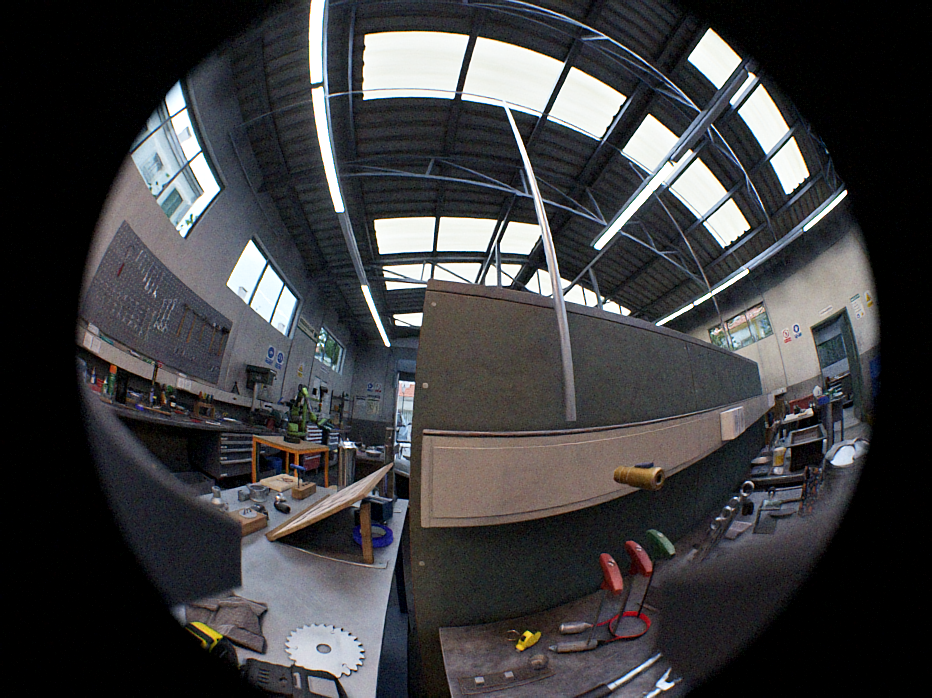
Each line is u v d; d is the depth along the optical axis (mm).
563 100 1417
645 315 4934
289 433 1485
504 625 210
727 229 2033
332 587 216
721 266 2769
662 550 165
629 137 1673
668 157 1139
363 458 1666
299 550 290
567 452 275
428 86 1212
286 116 916
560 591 275
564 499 253
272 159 1310
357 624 144
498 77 1180
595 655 91
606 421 415
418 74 1054
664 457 309
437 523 215
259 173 1315
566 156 2242
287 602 121
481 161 2195
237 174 986
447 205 2971
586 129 1799
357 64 733
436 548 277
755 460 514
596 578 293
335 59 563
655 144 1624
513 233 3803
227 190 962
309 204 2210
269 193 1667
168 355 689
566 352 372
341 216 2079
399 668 217
